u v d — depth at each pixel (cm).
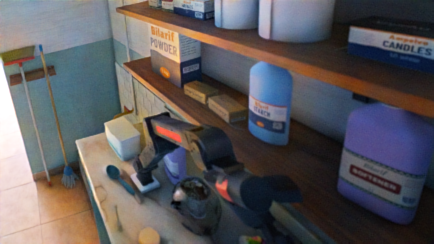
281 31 48.7
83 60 199.0
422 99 28.6
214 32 61.0
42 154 204.0
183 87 91.7
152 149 74.3
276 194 46.0
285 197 45.5
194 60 89.8
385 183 40.5
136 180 100.4
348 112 54.7
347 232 41.2
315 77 39.1
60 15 186.8
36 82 197.4
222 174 47.5
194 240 77.7
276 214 78.4
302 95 63.6
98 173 109.4
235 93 82.6
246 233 76.7
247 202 42.3
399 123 37.7
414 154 37.0
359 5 48.8
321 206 45.6
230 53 83.6
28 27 185.2
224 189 45.7
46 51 192.3
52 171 220.6
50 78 198.4
